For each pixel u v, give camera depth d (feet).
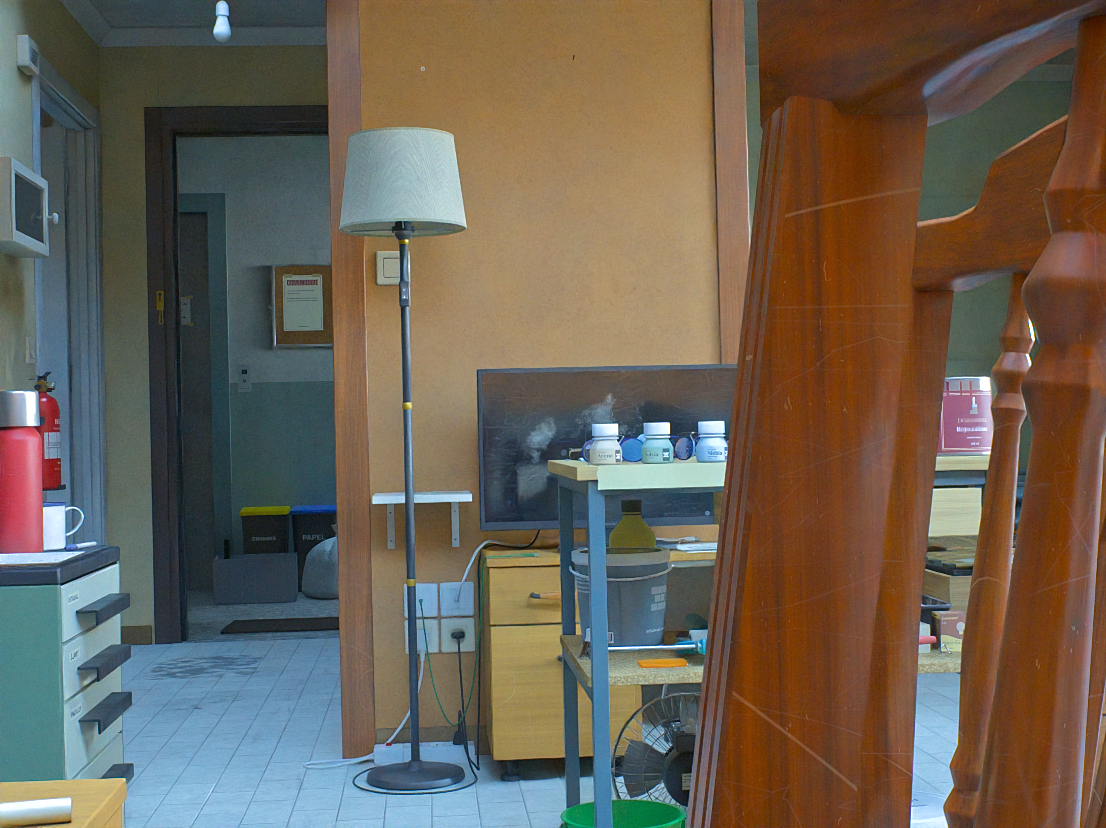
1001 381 2.577
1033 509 0.930
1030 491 0.936
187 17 19.274
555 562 11.367
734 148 12.720
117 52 19.814
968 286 2.828
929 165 22.984
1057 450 0.925
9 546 8.253
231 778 11.838
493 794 11.123
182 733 13.695
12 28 15.562
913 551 2.840
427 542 12.512
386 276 12.482
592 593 7.570
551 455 11.912
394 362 12.514
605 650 7.571
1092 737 2.202
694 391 12.007
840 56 1.194
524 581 11.377
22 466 8.279
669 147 12.717
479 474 11.872
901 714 2.827
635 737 11.424
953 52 1.080
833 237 1.206
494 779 11.604
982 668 2.540
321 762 12.318
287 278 26.882
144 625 19.729
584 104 12.668
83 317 19.297
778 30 1.285
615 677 7.640
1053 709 0.908
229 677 16.850
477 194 12.587
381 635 12.471
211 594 25.875
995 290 23.033
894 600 2.833
